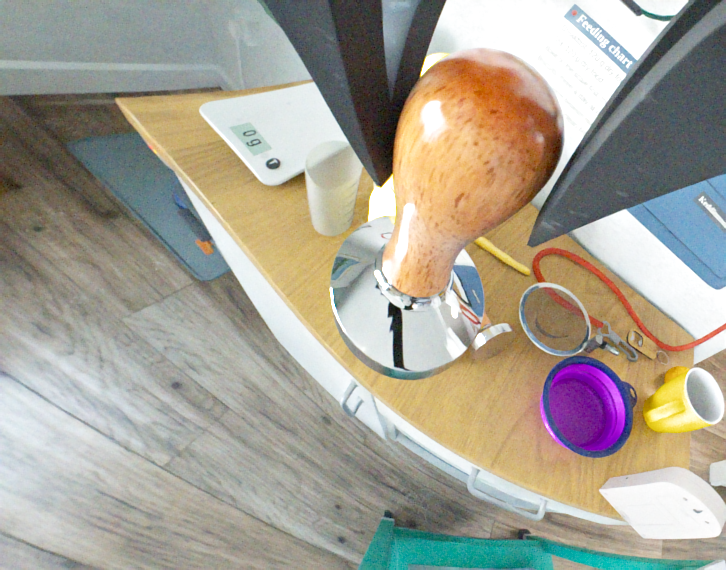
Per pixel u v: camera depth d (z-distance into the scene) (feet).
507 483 0.961
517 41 1.178
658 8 1.125
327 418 1.131
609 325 1.583
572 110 1.403
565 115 1.417
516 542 1.568
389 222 0.224
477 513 1.846
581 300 1.553
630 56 1.255
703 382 1.470
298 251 0.436
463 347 0.252
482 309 0.297
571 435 1.035
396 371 0.180
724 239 1.236
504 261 1.259
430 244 0.164
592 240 1.853
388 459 1.465
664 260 1.917
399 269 0.177
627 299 1.869
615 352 1.365
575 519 2.600
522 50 1.209
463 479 1.840
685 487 0.789
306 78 0.922
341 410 1.299
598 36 1.193
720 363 7.346
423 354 0.205
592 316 1.550
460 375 0.833
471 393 0.830
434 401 0.700
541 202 1.712
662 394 1.329
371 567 0.325
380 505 1.112
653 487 0.830
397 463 1.521
